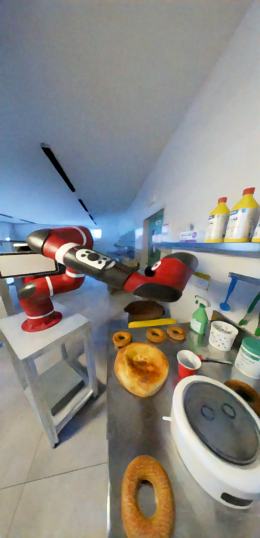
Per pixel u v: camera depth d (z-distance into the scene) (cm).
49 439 72.3
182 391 36.1
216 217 60.1
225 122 71.4
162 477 26.9
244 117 61.8
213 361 56.0
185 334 69.1
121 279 29.3
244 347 49.8
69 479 66.4
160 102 96.6
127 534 22.1
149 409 39.9
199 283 97.3
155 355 56.0
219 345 64.3
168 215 142.1
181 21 61.2
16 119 110.1
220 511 24.8
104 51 70.8
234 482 22.7
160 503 24.4
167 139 131.4
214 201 81.3
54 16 59.8
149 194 200.1
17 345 60.6
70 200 323.5
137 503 24.5
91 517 57.2
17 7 57.5
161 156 152.2
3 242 234.4
